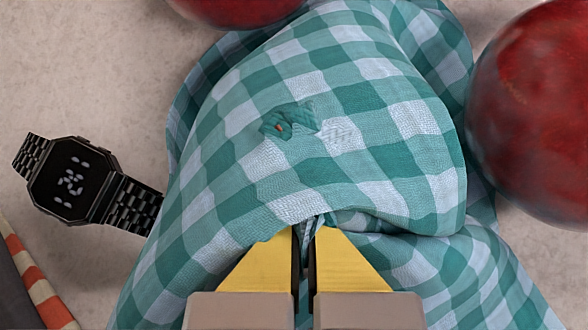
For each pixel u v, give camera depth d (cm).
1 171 27.9
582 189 17.9
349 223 15.0
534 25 18.9
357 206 14.0
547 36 18.3
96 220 21.9
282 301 11.8
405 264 16.2
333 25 20.2
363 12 21.3
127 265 26.3
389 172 15.5
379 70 17.8
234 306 11.7
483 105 19.8
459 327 21.1
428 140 16.2
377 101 16.8
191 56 27.8
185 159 19.0
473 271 18.8
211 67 26.6
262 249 13.6
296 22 21.5
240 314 11.6
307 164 15.3
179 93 25.2
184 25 28.2
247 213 14.3
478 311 21.2
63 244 26.9
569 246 24.3
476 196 24.4
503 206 24.9
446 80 25.4
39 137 23.6
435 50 24.9
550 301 24.0
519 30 19.4
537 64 18.2
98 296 26.2
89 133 27.7
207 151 17.8
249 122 17.1
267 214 14.0
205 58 26.2
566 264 24.1
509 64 19.0
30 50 28.9
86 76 28.3
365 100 16.8
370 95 16.9
